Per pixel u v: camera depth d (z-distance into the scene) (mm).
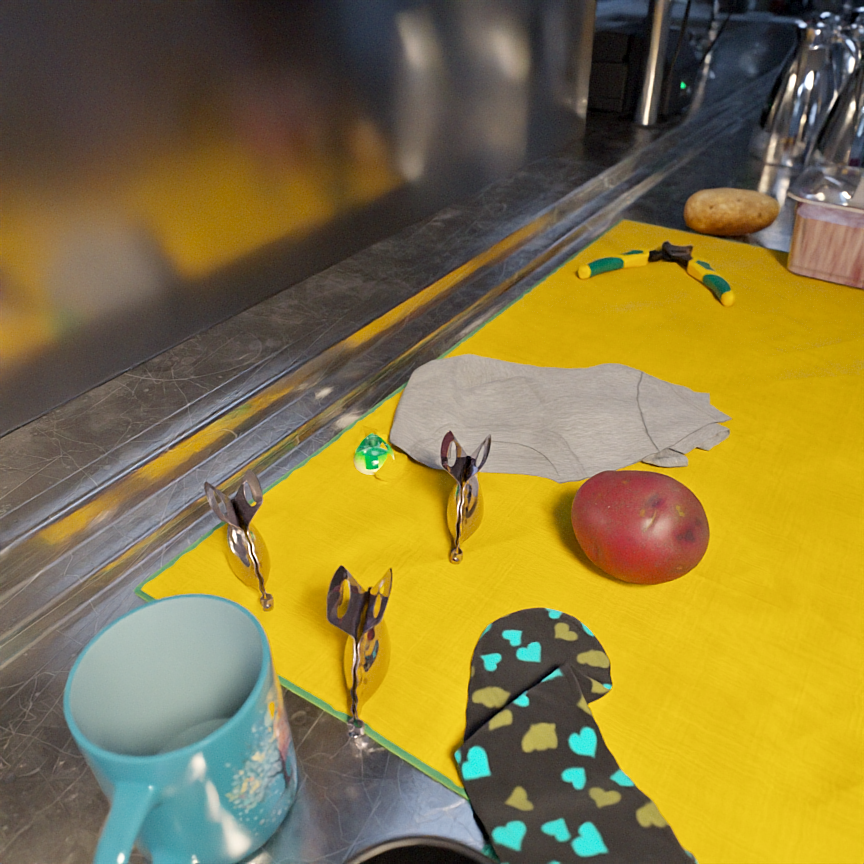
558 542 510
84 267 555
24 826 351
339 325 680
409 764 378
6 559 444
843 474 569
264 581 472
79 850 342
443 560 497
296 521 531
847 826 346
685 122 1354
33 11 464
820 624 448
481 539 514
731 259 929
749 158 1330
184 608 346
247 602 468
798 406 649
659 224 1041
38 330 539
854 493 550
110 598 473
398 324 735
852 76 1085
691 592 471
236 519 462
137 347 620
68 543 479
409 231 883
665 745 384
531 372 666
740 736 387
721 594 469
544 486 561
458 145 939
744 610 458
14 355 529
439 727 394
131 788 280
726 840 342
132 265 590
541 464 581
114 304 587
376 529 523
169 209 603
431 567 492
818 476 567
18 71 469
